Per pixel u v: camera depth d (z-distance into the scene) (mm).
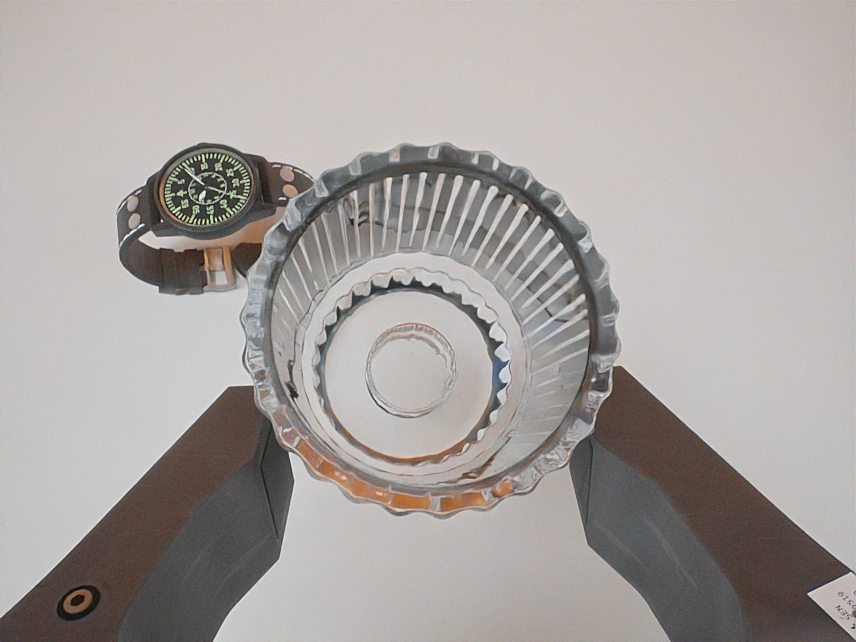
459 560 288
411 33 400
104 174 363
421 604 281
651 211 353
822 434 308
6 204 356
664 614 118
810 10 406
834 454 305
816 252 344
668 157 366
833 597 93
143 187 289
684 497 109
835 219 351
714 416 311
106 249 346
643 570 122
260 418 131
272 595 283
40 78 388
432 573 286
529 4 409
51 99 382
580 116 377
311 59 393
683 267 341
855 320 329
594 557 288
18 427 311
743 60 392
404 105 380
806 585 95
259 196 285
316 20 404
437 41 398
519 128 374
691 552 105
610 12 406
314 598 282
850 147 368
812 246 345
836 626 90
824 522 294
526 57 393
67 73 389
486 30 401
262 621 279
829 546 290
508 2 409
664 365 321
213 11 407
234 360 323
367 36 399
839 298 334
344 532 292
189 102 381
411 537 292
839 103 380
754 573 97
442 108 379
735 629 95
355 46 397
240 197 281
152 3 410
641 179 361
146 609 103
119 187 360
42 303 334
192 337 327
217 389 317
